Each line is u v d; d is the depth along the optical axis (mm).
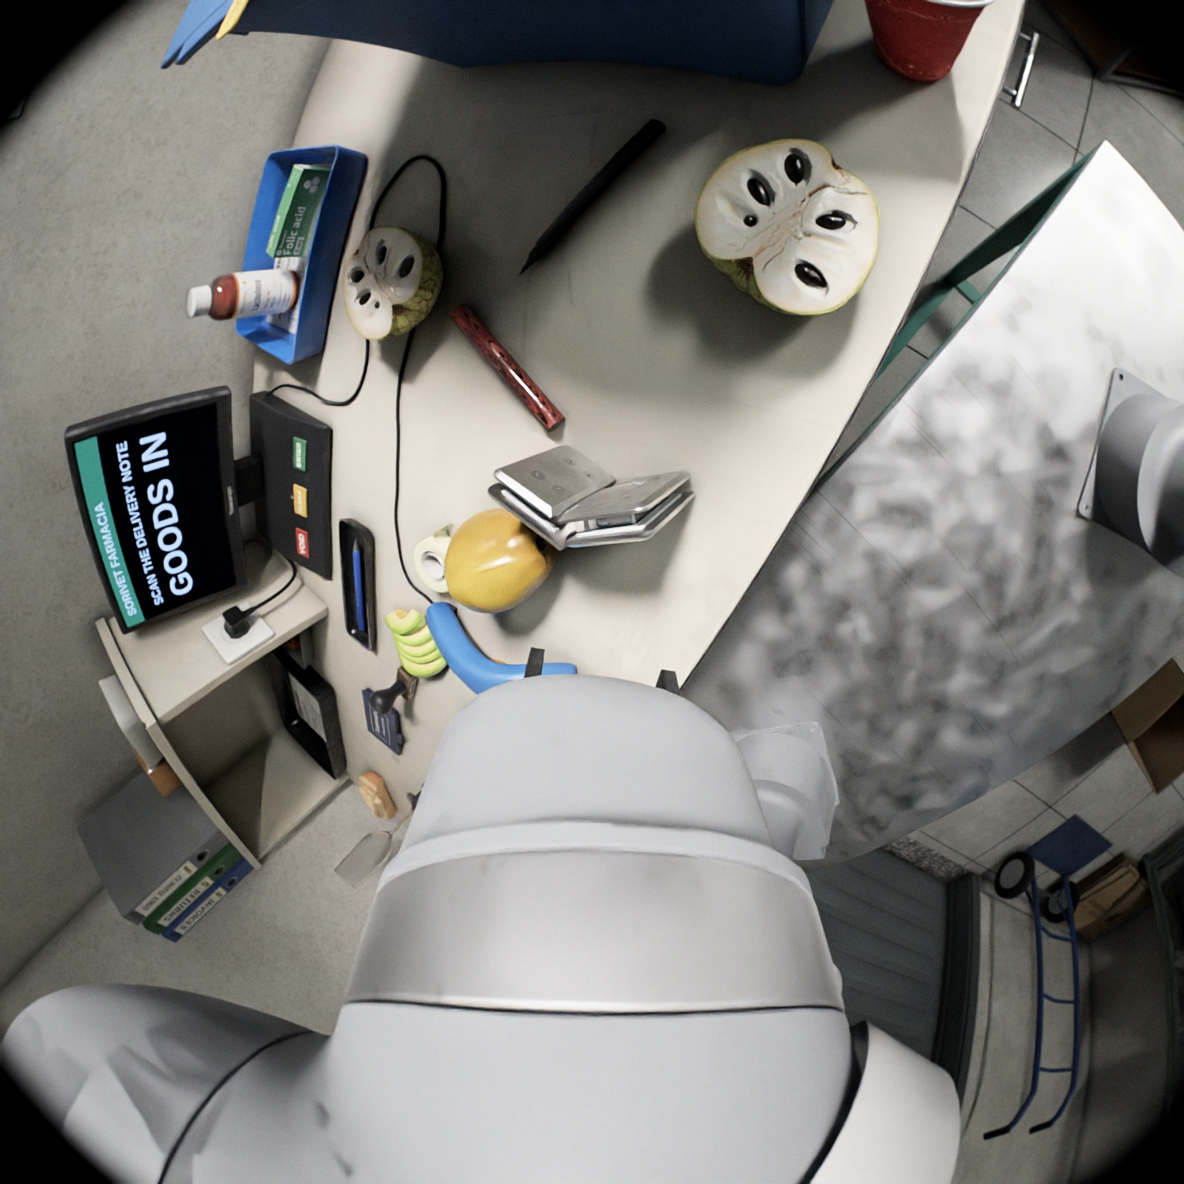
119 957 391
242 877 656
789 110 169
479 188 273
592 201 248
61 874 356
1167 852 744
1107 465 207
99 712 449
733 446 297
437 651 525
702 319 266
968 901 1232
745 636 447
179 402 341
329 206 292
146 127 129
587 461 339
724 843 54
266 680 836
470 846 52
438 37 146
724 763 90
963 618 339
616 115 210
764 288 203
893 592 362
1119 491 196
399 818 923
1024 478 268
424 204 296
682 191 227
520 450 370
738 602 348
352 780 1001
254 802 788
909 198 171
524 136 239
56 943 290
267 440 480
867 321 223
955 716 376
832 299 191
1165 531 163
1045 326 208
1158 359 155
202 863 525
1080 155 333
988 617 327
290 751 918
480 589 342
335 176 270
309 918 712
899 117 141
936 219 170
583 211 255
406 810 870
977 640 339
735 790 85
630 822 67
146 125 127
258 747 885
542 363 327
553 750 80
